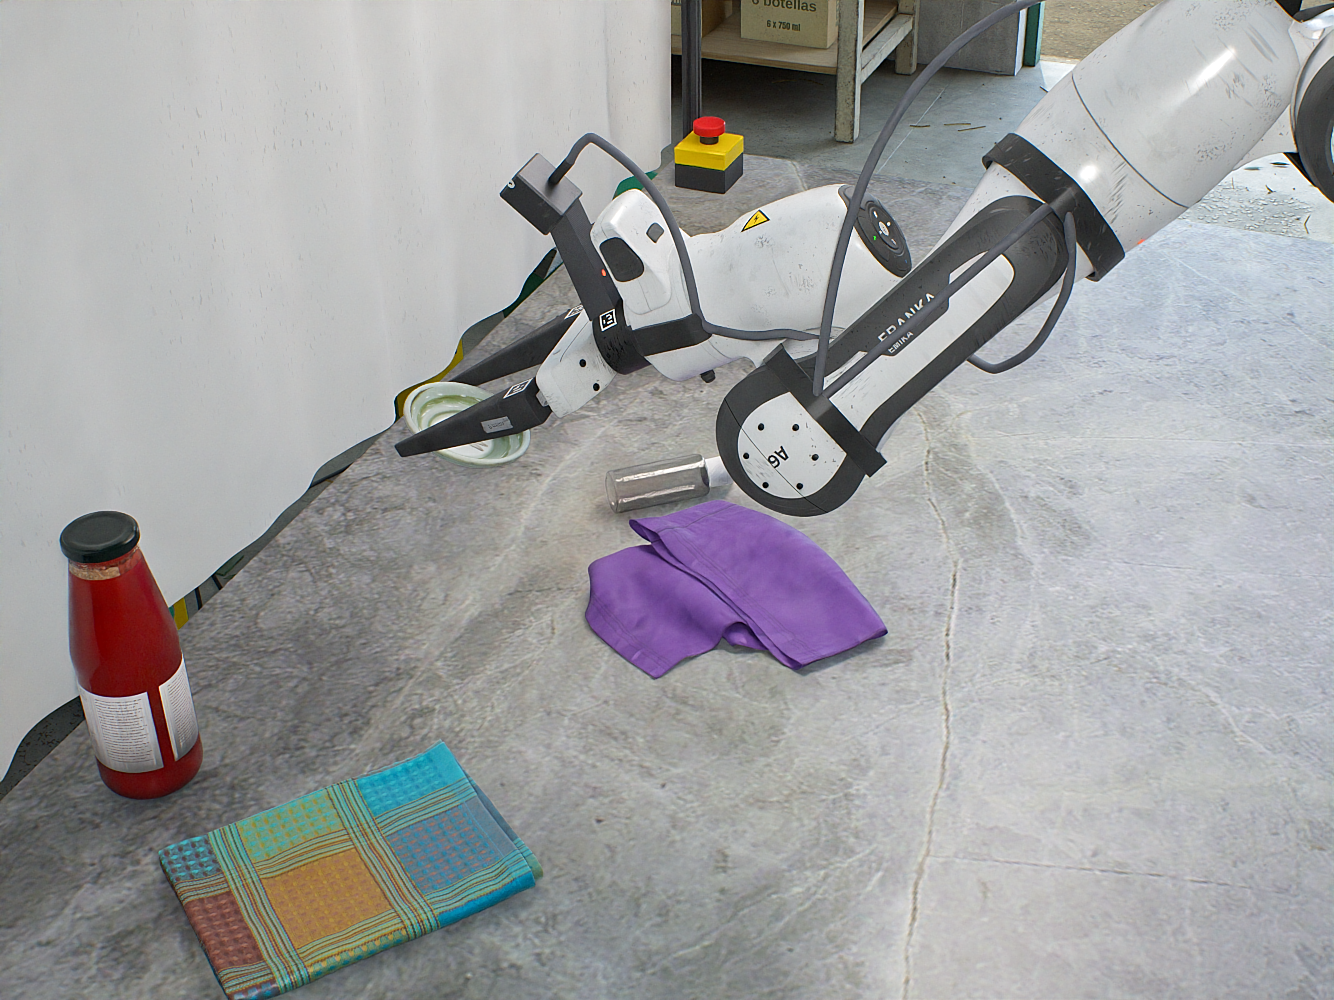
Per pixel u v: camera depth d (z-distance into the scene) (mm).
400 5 1701
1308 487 1722
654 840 1336
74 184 1357
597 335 1258
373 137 1737
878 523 1680
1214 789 1373
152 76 1393
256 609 1580
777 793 1377
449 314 1932
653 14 2268
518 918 1272
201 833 1346
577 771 1400
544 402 1243
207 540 1606
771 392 1124
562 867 1314
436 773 1376
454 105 1867
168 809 1369
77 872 1313
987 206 1073
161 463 1526
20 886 1301
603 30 2140
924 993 1210
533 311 2043
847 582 1567
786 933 1257
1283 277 2095
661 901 1284
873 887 1293
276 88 1573
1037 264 1065
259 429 1637
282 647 1534
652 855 1323
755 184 2331
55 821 1358
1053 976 1221
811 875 1304
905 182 2332
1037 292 1072
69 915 1277
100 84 1352
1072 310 2030
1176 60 1033
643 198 1245
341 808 1348
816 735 1432
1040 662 1505
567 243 1237
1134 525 1672
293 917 1258
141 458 1505
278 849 1316
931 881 1297
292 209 1636
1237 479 1735
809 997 1209
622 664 1510
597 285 1249
